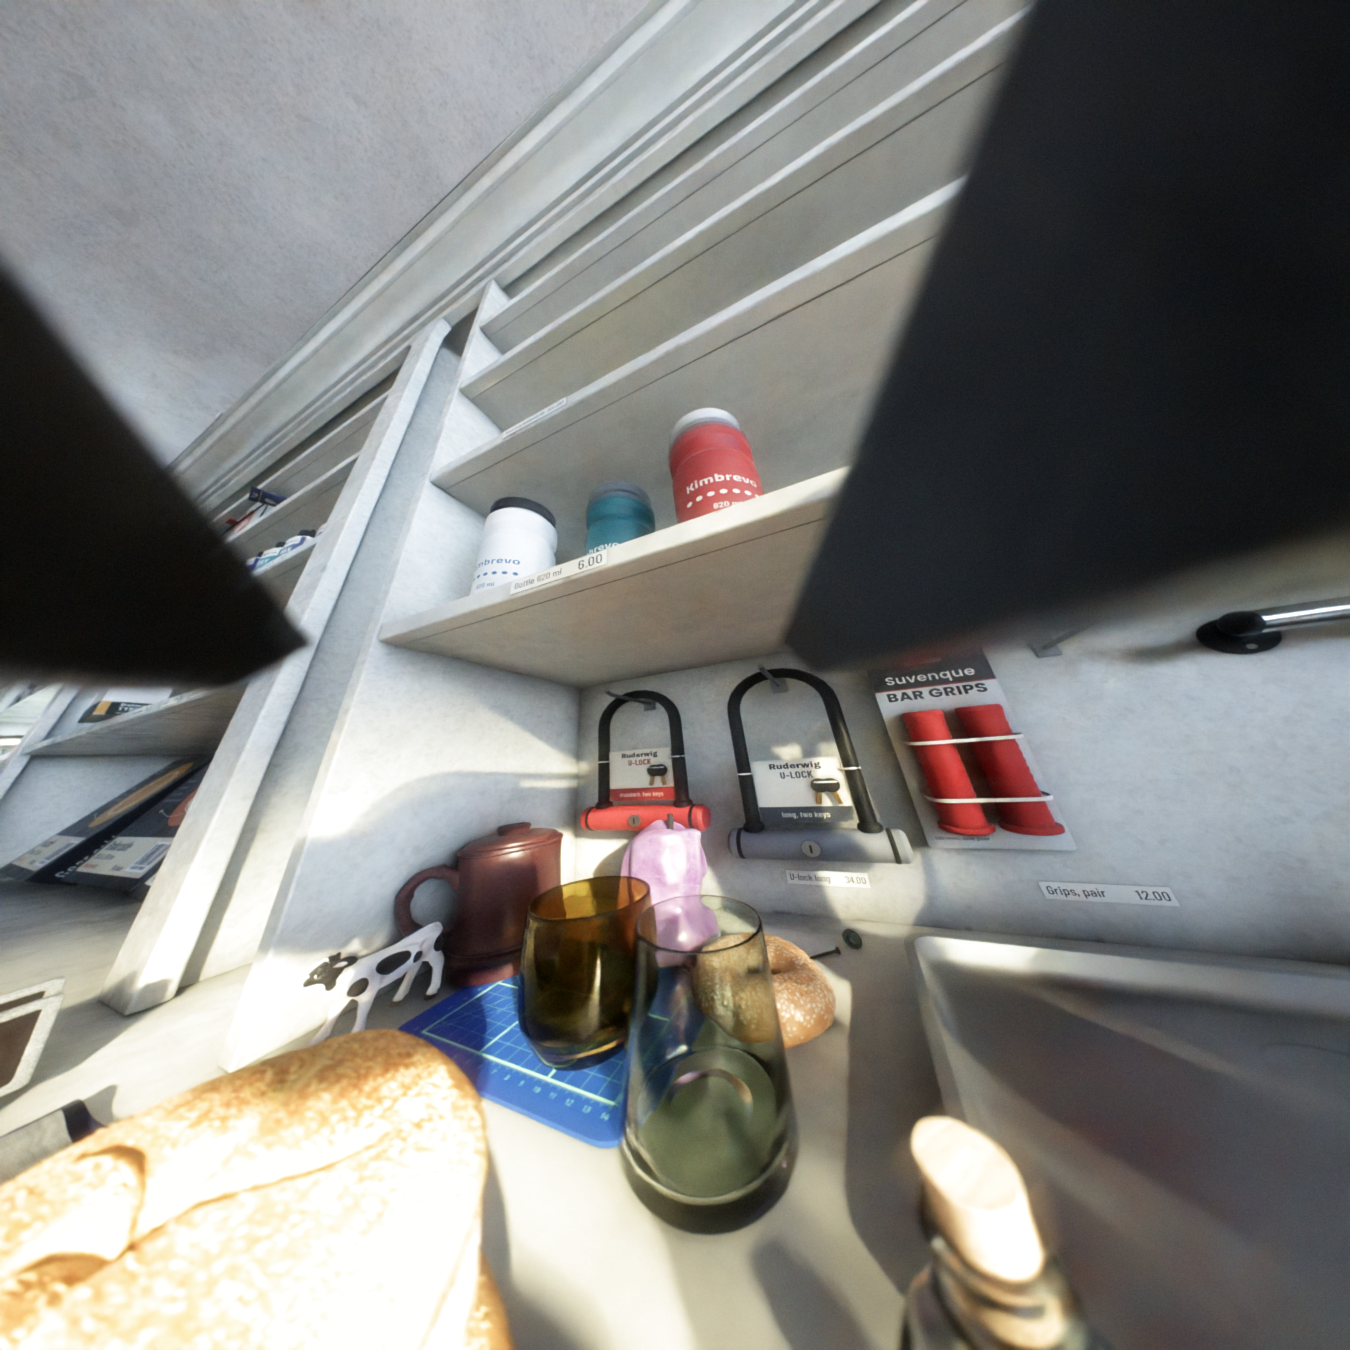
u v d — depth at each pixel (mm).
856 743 362
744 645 393
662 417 347
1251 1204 107
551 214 597
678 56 493
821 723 383
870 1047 176
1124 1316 88
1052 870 274
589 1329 94
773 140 414
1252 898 234
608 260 503
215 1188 66
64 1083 190
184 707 489
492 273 656
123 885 527
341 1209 63
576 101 526
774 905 339
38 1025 185
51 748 754
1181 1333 85
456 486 411
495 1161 136
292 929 220
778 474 427
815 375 318
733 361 302
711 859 376
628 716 487
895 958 248
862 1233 109
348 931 242
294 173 866
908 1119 141
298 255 999
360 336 775
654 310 416
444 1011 223
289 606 422
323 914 234
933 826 304
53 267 989
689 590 257
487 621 285
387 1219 64
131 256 979
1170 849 255
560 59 750
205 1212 61
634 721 480
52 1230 61
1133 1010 183
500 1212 120
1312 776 242
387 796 284
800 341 291
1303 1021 169
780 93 495
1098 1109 137
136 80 740
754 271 388
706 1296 98
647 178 552
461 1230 70
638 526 332
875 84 384
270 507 816
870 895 313
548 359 458
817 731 381
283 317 1128
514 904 274
